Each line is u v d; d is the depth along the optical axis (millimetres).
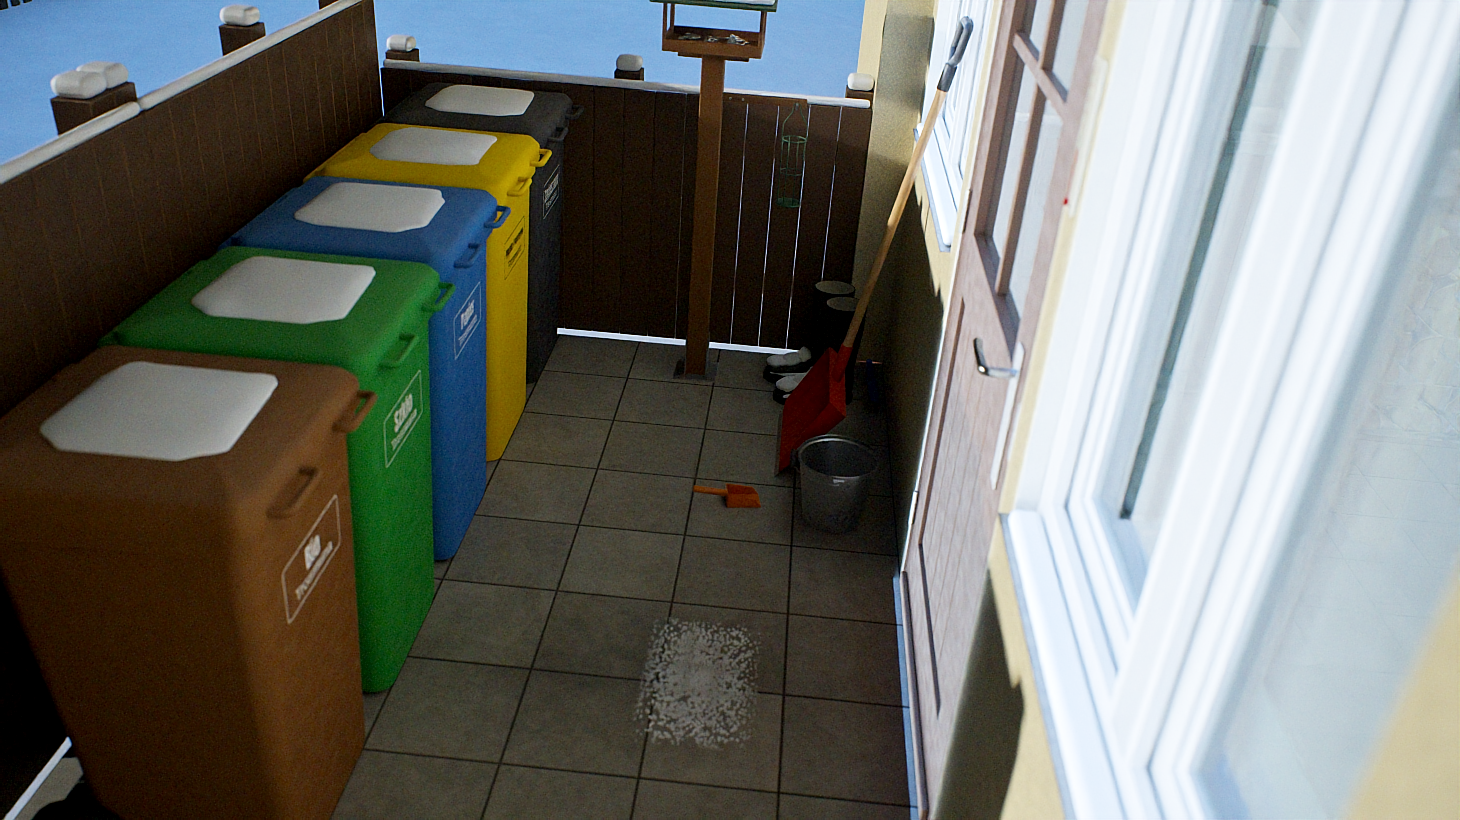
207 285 2337
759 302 4203
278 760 2025
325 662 2168
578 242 4142
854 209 4005
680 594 3035
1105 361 1611
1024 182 2119
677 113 3887
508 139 3323
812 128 3878
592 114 3911
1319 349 984
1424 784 414
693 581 3086
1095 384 1646
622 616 2943
